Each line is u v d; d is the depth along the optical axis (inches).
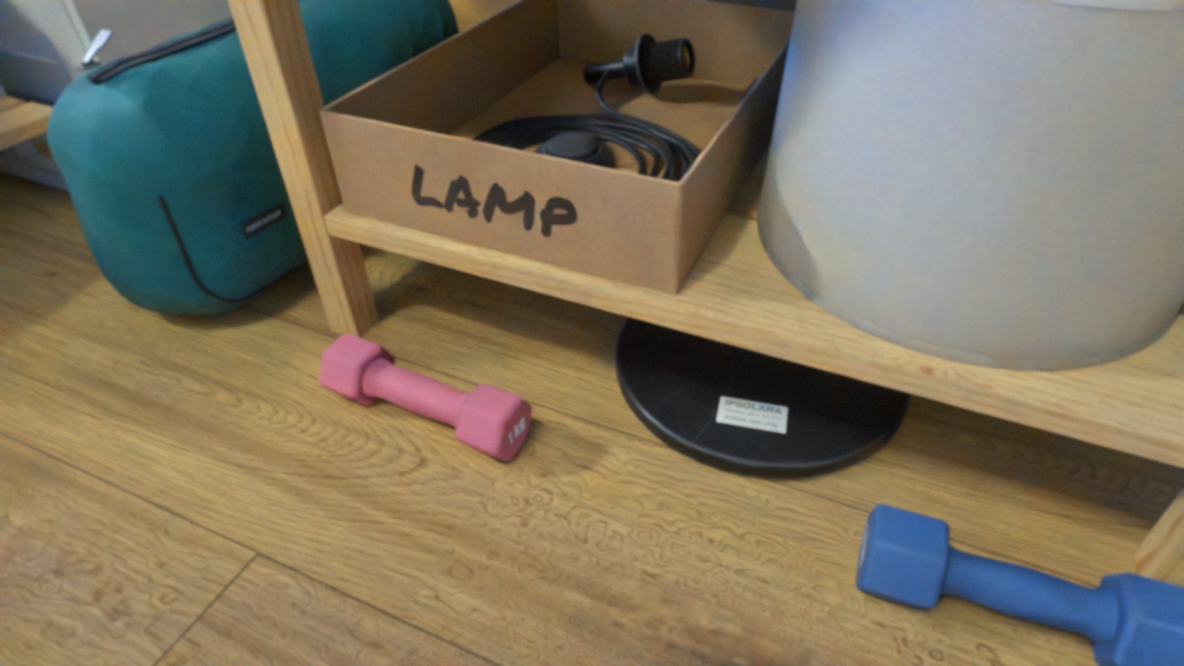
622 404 23.91
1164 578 18.10
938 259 16.67
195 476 21.56
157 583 18.86
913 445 22.55
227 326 26.95
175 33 35.80
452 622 18.08
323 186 22.86
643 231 19.01
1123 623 16.20
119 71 22.15
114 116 21.41
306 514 20.54
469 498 21.00
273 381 24.70
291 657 17.37
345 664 17.25
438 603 18.47
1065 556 19.52
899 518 17.95
